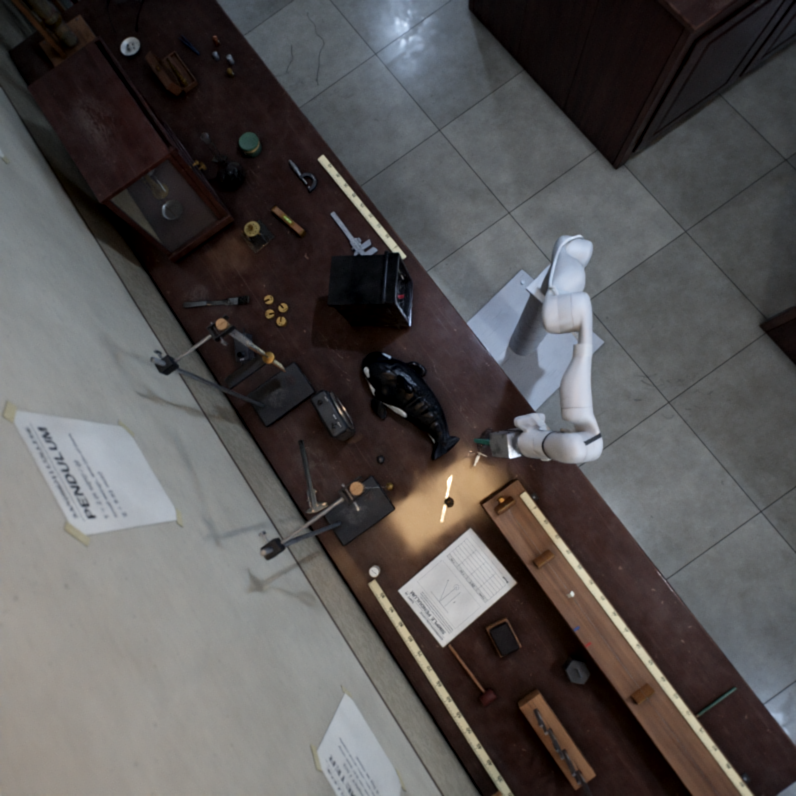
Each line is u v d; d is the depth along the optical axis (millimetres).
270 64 3082
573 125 2817
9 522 633
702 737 1437
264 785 743
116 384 1137
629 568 1624
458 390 1769
